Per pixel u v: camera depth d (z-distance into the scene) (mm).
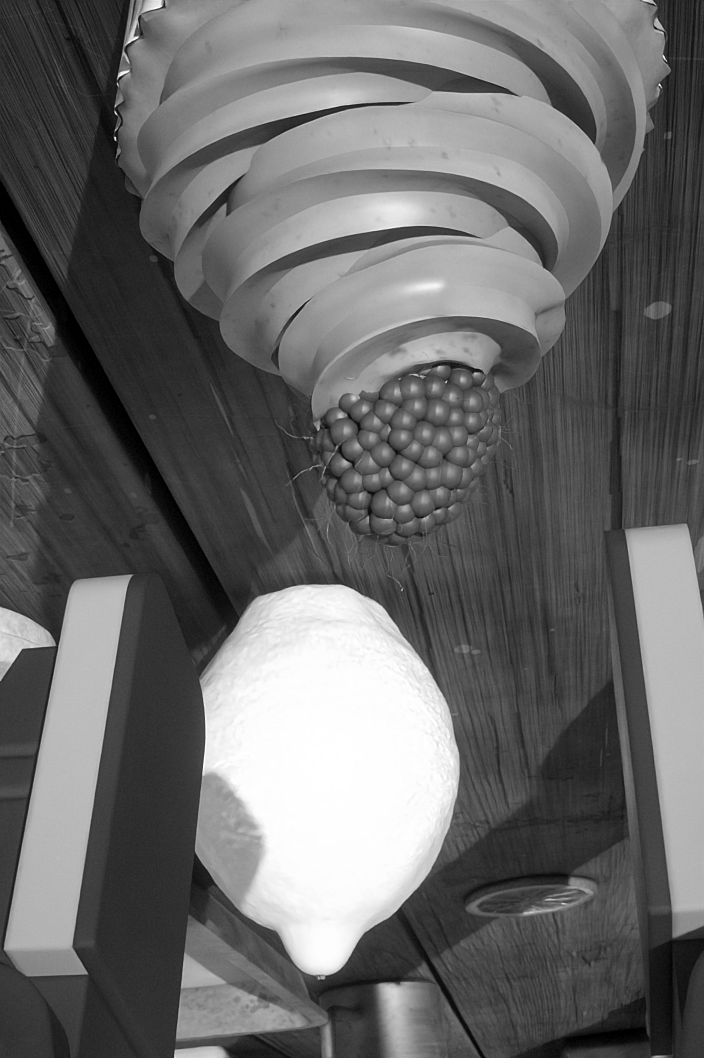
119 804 117
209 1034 816
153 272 256
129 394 290
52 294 271
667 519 357
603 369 295
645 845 106
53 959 110
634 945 851
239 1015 817
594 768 532
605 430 317
